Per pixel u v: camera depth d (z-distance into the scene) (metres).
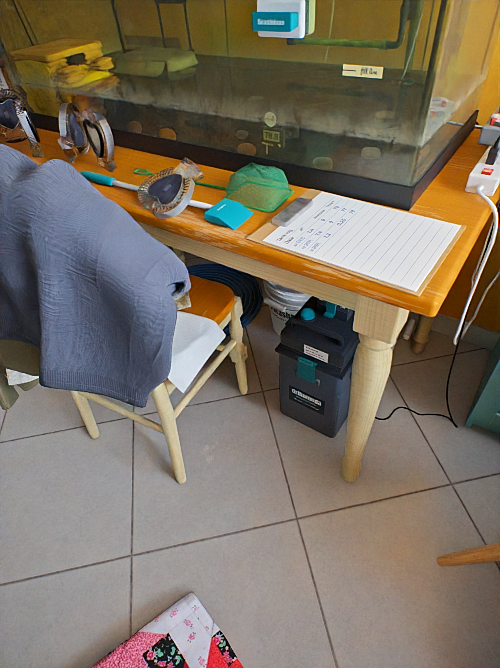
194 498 1.210
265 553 1.091
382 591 1.012
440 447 1.271
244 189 0.910
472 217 0.765
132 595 1.043
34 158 1.130
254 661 0.933
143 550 1.117
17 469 1.317
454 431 1.306
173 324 0.627
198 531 1.143
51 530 1.173
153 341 0.650
